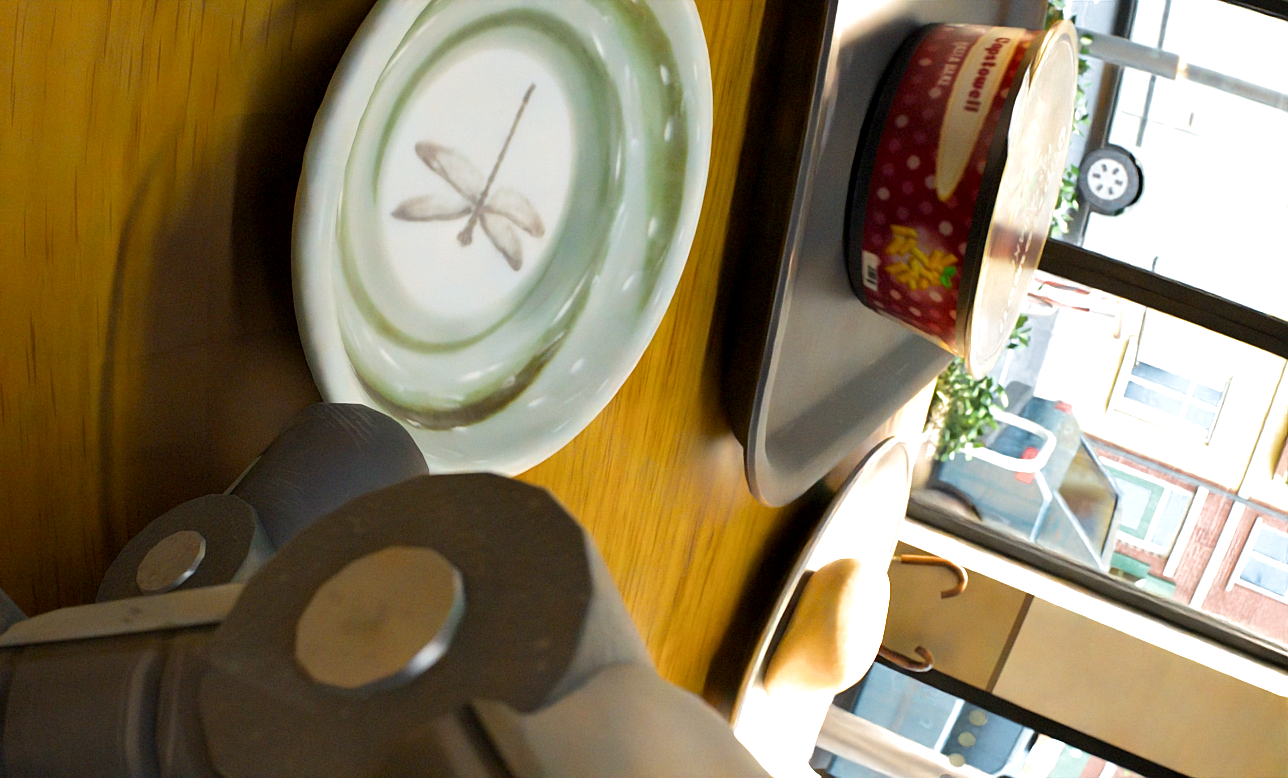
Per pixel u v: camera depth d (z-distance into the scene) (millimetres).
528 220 164
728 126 231
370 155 127
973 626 2182
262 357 135
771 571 396
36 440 106
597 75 162
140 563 83
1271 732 1791
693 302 248
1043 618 2077
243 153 120
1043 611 2074
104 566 122
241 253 125
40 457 108
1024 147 282
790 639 403
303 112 125
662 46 162
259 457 93
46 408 106
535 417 169
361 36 103
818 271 308
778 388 314
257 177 123
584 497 236
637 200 181
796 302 301
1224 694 1848
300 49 121
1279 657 1881
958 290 292
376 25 103
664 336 242
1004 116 268
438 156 140
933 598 2226
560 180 168
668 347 245
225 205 120
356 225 130
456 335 158
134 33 98
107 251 107
